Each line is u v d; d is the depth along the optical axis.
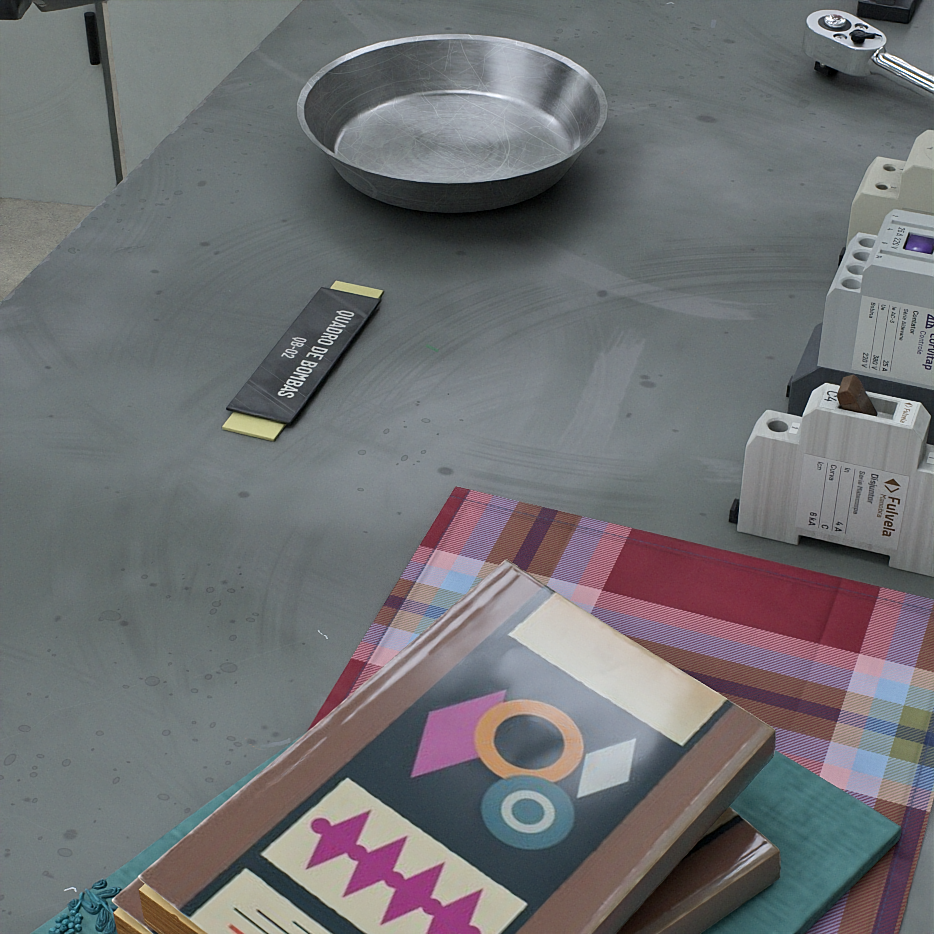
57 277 0.949
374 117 1.050
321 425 0.859
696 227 0.984
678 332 0.913
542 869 0.595
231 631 0.759
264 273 0.952
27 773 0.703
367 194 0.988
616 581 0.780
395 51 1.062
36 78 2.341
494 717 0.636
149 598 0.774
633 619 0.763
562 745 0.631
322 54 1.127
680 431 0.856
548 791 0.617
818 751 0.710
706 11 1.169
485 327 0.917
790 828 0.671
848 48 1.074
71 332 0.914
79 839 0.679
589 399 0.874
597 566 0.787
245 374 0.888
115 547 0.797
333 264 0.958
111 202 1.002
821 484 0.775
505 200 0.975
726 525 0.807
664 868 0.608
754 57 1.124
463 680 0.646
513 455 0.843
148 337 0.911
